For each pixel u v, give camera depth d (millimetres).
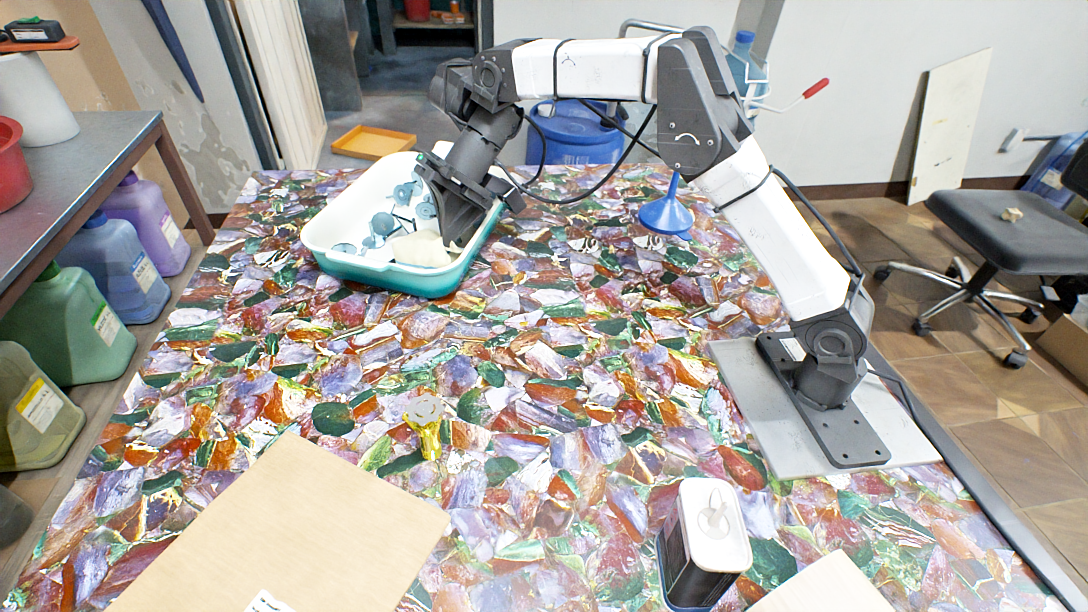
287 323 686
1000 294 2039
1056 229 1772
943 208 1915
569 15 1943
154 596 433
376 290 745
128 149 1056
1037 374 1897
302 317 696
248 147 2062
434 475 534
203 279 744
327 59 3125
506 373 642
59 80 1504
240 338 662
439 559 472
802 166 2617
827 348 543
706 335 711
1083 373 1871
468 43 4618
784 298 551
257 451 544
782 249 526
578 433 581
